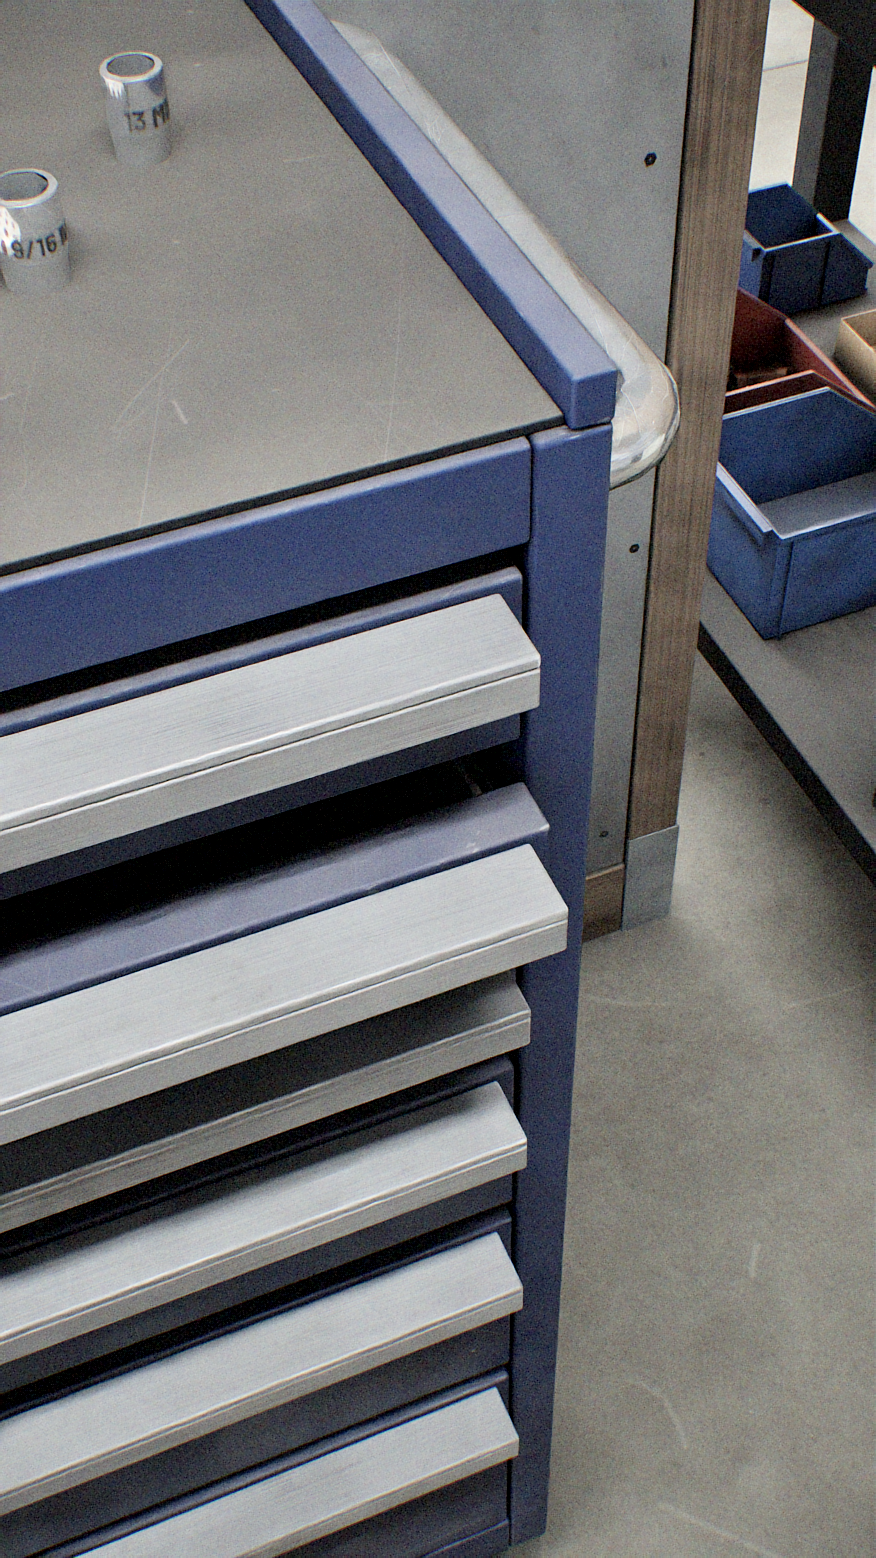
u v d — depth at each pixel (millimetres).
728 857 1627
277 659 506
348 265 545
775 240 1730
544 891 557
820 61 1678
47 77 632
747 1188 1400
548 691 563
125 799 480
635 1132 1436
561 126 998
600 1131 1438
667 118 1021
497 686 506
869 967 1541
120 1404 749
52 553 458
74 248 555
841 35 1010
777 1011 1512
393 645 509
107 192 578
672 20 979
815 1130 1434
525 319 501
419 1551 1040
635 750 1408
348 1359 763
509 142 992
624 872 1516
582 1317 1331
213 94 621
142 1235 668
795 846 1634
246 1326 772
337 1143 693
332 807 655
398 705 496
